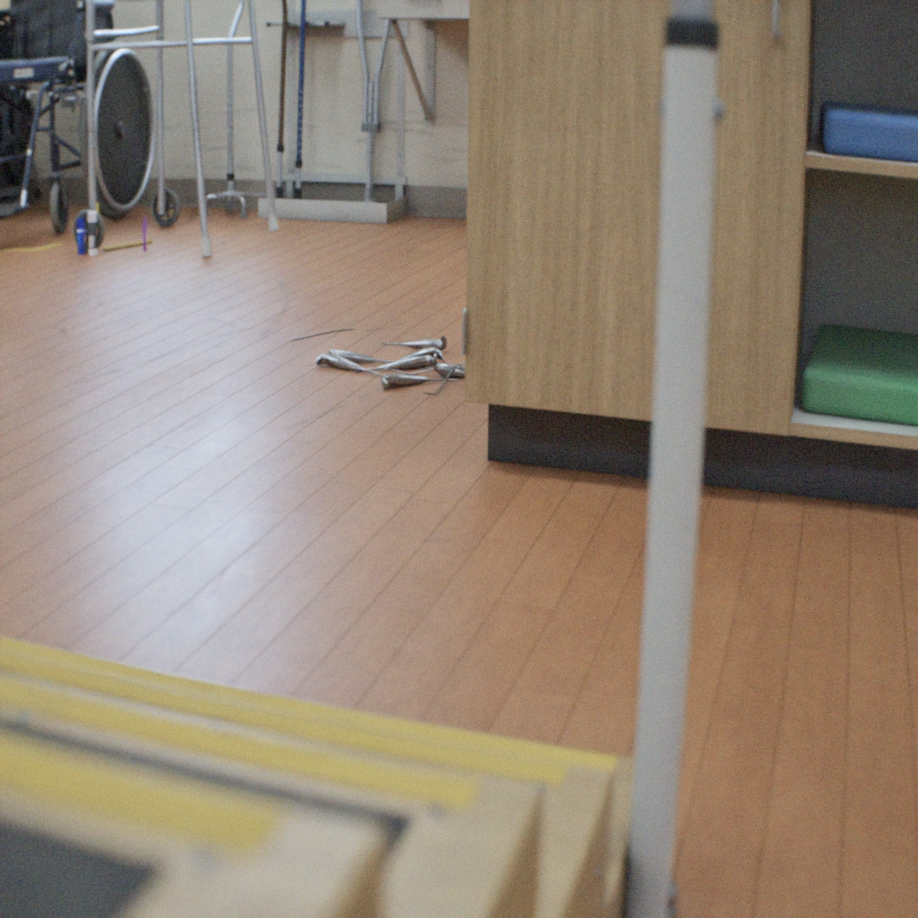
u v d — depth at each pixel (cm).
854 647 152.0
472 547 181.4
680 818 118.2
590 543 183.4
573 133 193.1
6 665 94.4
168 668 144.8
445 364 268.3
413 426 235.5
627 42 187.4
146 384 261.0
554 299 199.9
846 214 230.2
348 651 150.4
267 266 391.8
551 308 200.4
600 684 143.6
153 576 169.3
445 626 157.3
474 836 56.6
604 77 189.7
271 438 227.4
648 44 186.6
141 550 177.6
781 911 104.3
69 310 331.4
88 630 153.1
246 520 189.5
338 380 265.2
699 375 84.7
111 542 180.1
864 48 222.1
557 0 189.0
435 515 193.0
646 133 189.8
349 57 494.7
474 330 204.9
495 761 84.3
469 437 229.8
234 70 510.1
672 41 80.0
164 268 389.7
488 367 205.6
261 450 220.9
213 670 144.8
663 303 84.2
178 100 520.4
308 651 150.1
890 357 208.1
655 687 90.5
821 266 233.8
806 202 208.6
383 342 297.5
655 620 89.4
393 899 52.1
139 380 264.0
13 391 255.5
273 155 513.4
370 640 153.3
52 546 178.0
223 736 64.0
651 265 194.1
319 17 493.6
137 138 505.7
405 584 169.0
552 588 168.5
